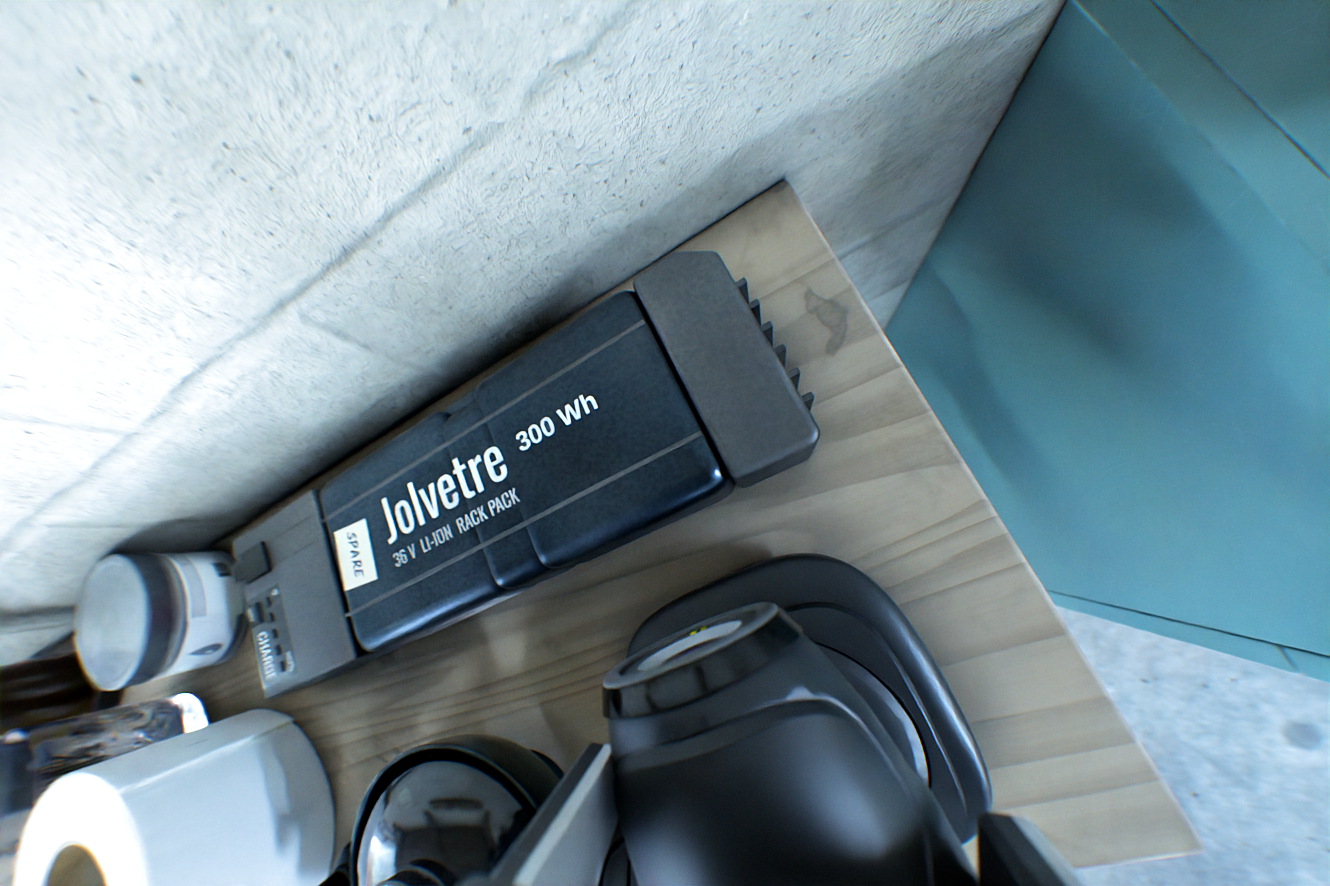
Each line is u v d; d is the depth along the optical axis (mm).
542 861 86
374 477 270
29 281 159
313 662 277
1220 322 214
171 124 135
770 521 238
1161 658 795
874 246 363
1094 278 264
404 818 202
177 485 308
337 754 335
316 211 174
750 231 254
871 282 425
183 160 144
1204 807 761
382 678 325
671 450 203
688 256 210
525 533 229
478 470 242
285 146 151
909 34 199
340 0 124
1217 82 188
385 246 199
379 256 203
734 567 242
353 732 331
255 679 375
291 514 295
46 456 239
